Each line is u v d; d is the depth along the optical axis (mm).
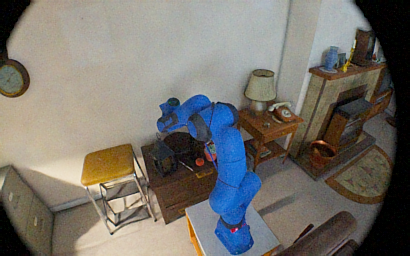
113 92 1238
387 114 2569
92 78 1134
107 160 1231
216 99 1615
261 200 1606
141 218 1485
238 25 1314
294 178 1769
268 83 1397
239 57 1470
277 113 1602
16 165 1210
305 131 1709
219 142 636
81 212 1589
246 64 1534
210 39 1296
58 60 997
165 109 1060
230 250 846
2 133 1051
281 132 1559
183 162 1287
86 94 1172
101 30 1008
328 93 1513
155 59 1228
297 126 1614
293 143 1902
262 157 1791
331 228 801
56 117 1168
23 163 1228
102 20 981
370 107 1716
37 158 1258
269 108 1616
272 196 1629
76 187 1545
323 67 1431
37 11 810
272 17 1377
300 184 1704
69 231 1432
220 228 898
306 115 1650
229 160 638
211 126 643
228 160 639
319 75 1358
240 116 1691
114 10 977
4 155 1129
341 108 1675
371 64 1512
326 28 1267
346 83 1553
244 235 839
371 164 1777
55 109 1138
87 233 1424
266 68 1641
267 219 1456
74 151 1356
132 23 1053
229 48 1392
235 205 695
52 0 817
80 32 968
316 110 1575
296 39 1425
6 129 1053
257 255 821
